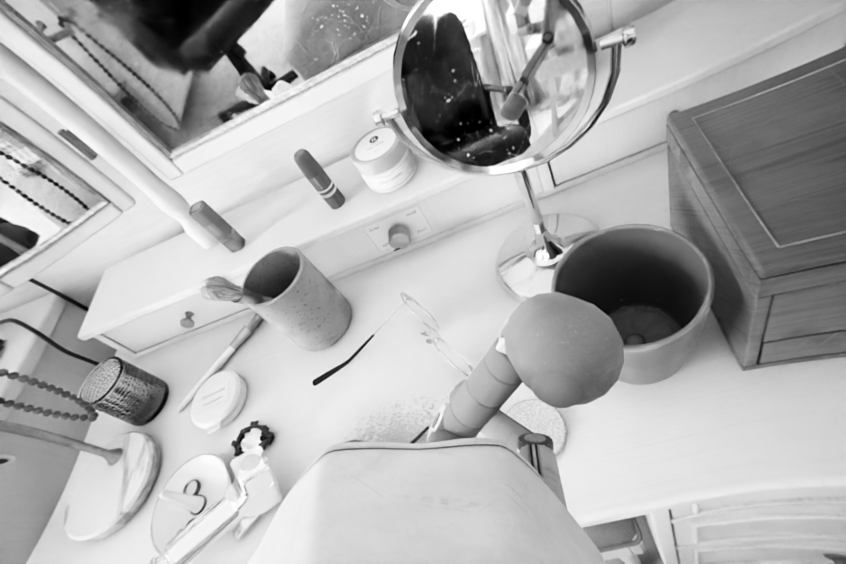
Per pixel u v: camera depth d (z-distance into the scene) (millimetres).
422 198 527
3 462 514
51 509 673
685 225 406
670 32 496
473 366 471
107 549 535
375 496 95
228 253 611
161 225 716
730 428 355
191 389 611
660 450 365
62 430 712
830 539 527
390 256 603
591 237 383
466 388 156
